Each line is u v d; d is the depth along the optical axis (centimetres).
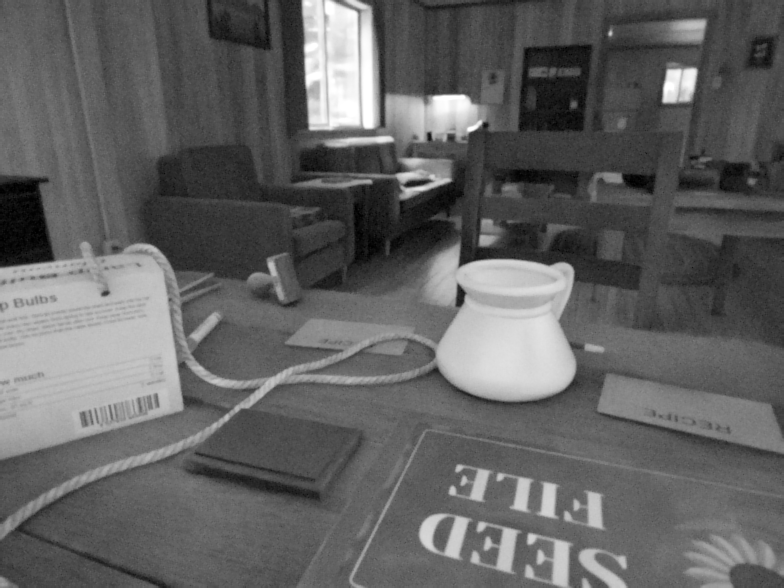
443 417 27.6
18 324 34.6
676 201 162.4
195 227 257.7
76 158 238.1
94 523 30.5
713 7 551.4
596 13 590.9
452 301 293.9
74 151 236.8
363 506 21.2
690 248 412.7
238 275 256.7
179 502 32.2
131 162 266.5
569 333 57.9
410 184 448.4
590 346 53.2
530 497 21.7
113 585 26.4
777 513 20.8
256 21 346.5
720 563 18.4
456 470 23.4
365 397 44.5
